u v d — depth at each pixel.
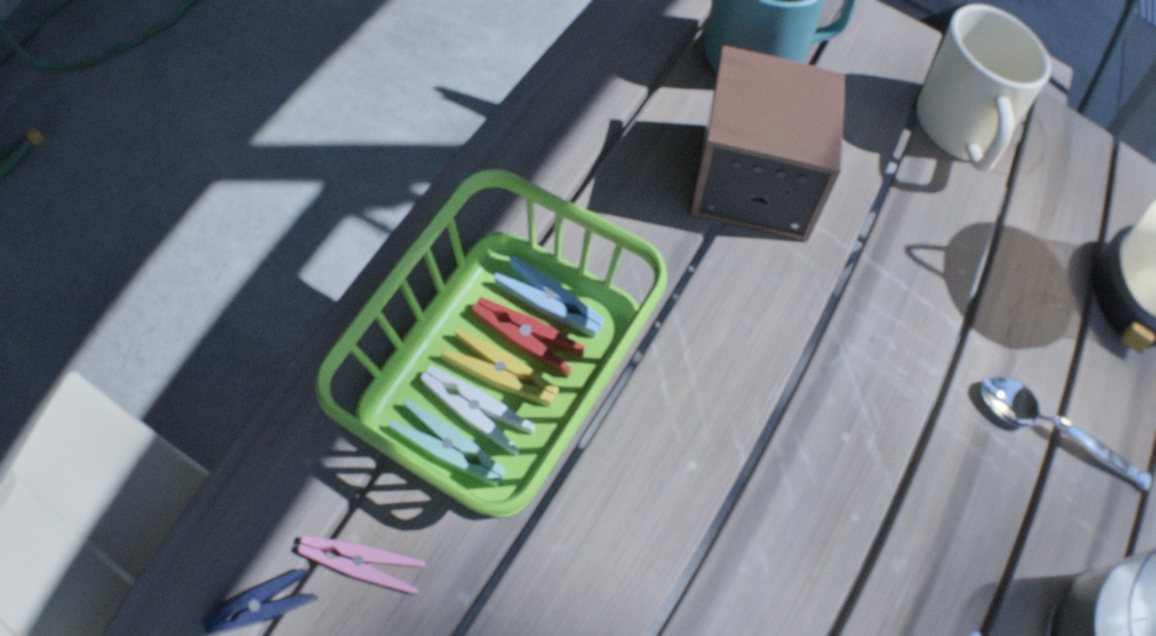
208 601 0.431
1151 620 0.356
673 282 0.517
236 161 1.470
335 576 0.440
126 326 1.323
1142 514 0.437
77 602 0.671
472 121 1.492
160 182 1.456
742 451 0.468
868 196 0.544
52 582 0.678
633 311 0.492
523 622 0.428
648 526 0.450
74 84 1.595
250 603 0.422
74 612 0.666
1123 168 0.559
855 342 0.496
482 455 0.455
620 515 0.454
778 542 0.444
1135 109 1.068
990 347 0.492
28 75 1.625
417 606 0.432
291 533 0.450
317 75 1.557
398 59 1.568
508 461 0.466
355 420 0.403
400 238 0.534
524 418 0.477
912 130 0.574
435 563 0.443
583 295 0.509
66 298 1.351
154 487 0.731
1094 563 0.425
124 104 1.554
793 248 0.526
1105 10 1.686
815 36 0.578
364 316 0.428
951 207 0.540
